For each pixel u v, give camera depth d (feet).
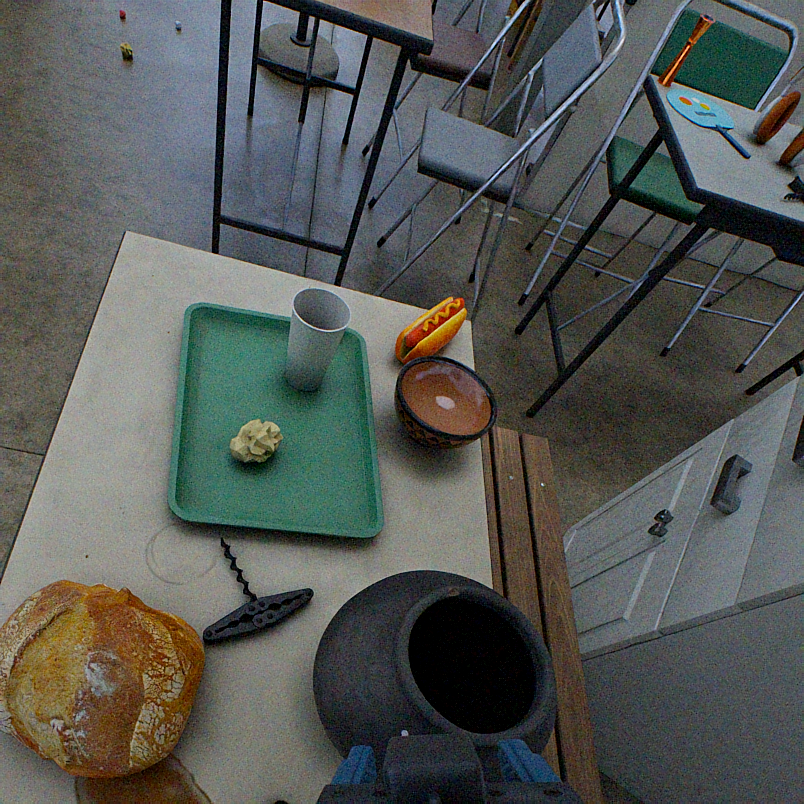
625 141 5.464
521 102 4.783
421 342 2.028
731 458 2.970
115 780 1.330
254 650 1.545
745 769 3.075
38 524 1.564
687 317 6.242
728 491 2.796
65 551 1.548
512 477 3.322
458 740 0.418
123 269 2.058
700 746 3.165
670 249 7.640
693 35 3.761
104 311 1.952
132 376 1.857
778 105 3.712
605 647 3.008
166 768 1.366
